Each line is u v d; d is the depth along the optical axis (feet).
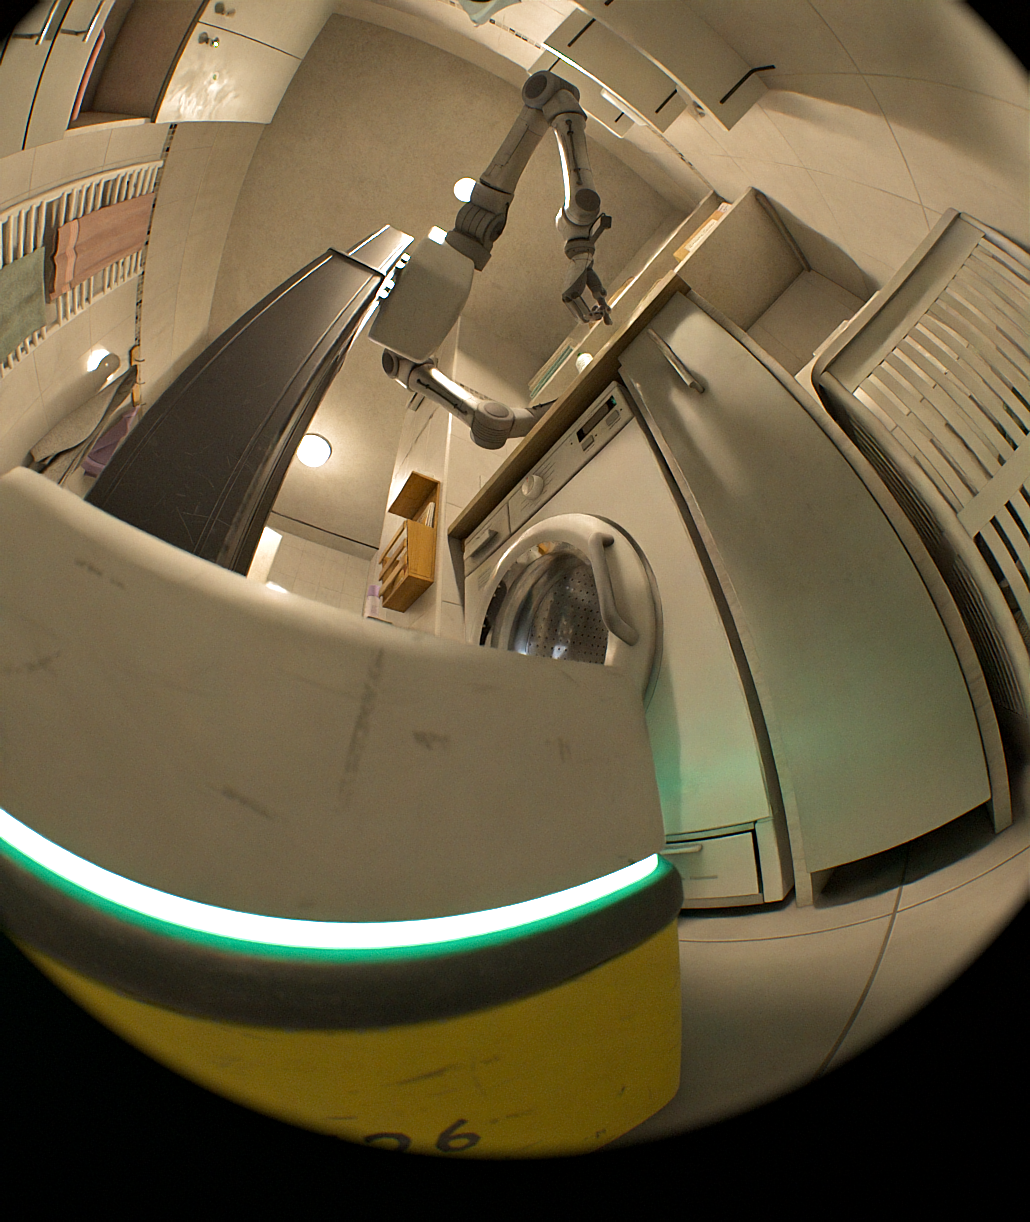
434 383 3.363
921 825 0.271
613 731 0.360
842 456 0.950
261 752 0.177
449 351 6.597
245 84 1.873
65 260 1.557
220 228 4.943
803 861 0.528
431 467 4.698
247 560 1.113
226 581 0.240
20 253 0.943
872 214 1.279
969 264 0.537
